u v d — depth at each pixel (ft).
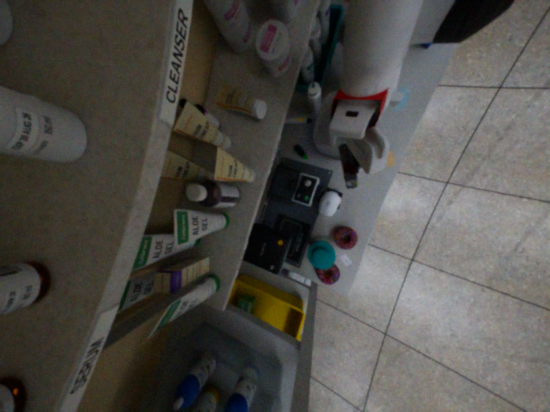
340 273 2.840
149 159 0.578
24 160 0.659
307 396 1.452
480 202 4.908
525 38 4.763
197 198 1.152
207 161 1.638
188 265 1.431
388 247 5.360
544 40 4.707
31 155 0.557
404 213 5.253
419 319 5.251
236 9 1.300
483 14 0.905
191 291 1.325
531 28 4.749
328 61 2.644
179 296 1.956
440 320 5.151
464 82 4.962
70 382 0.635
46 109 0.549
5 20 0.629
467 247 4.980
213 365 1.908
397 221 5.294
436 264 5.125
